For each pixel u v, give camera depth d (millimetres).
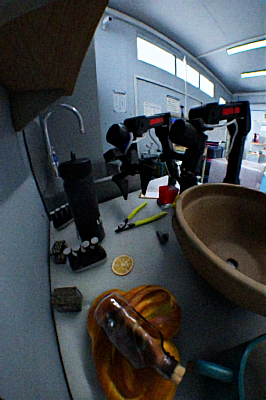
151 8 955
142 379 65
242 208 258
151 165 359
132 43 1300
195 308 155
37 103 221
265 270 166
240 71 2189
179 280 202
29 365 53
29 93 201
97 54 1140
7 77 124
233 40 1288
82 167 207
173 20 1146
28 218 213
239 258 213
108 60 1247
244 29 980
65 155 802
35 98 214
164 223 358
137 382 62
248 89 3039
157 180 932
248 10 656
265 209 218
